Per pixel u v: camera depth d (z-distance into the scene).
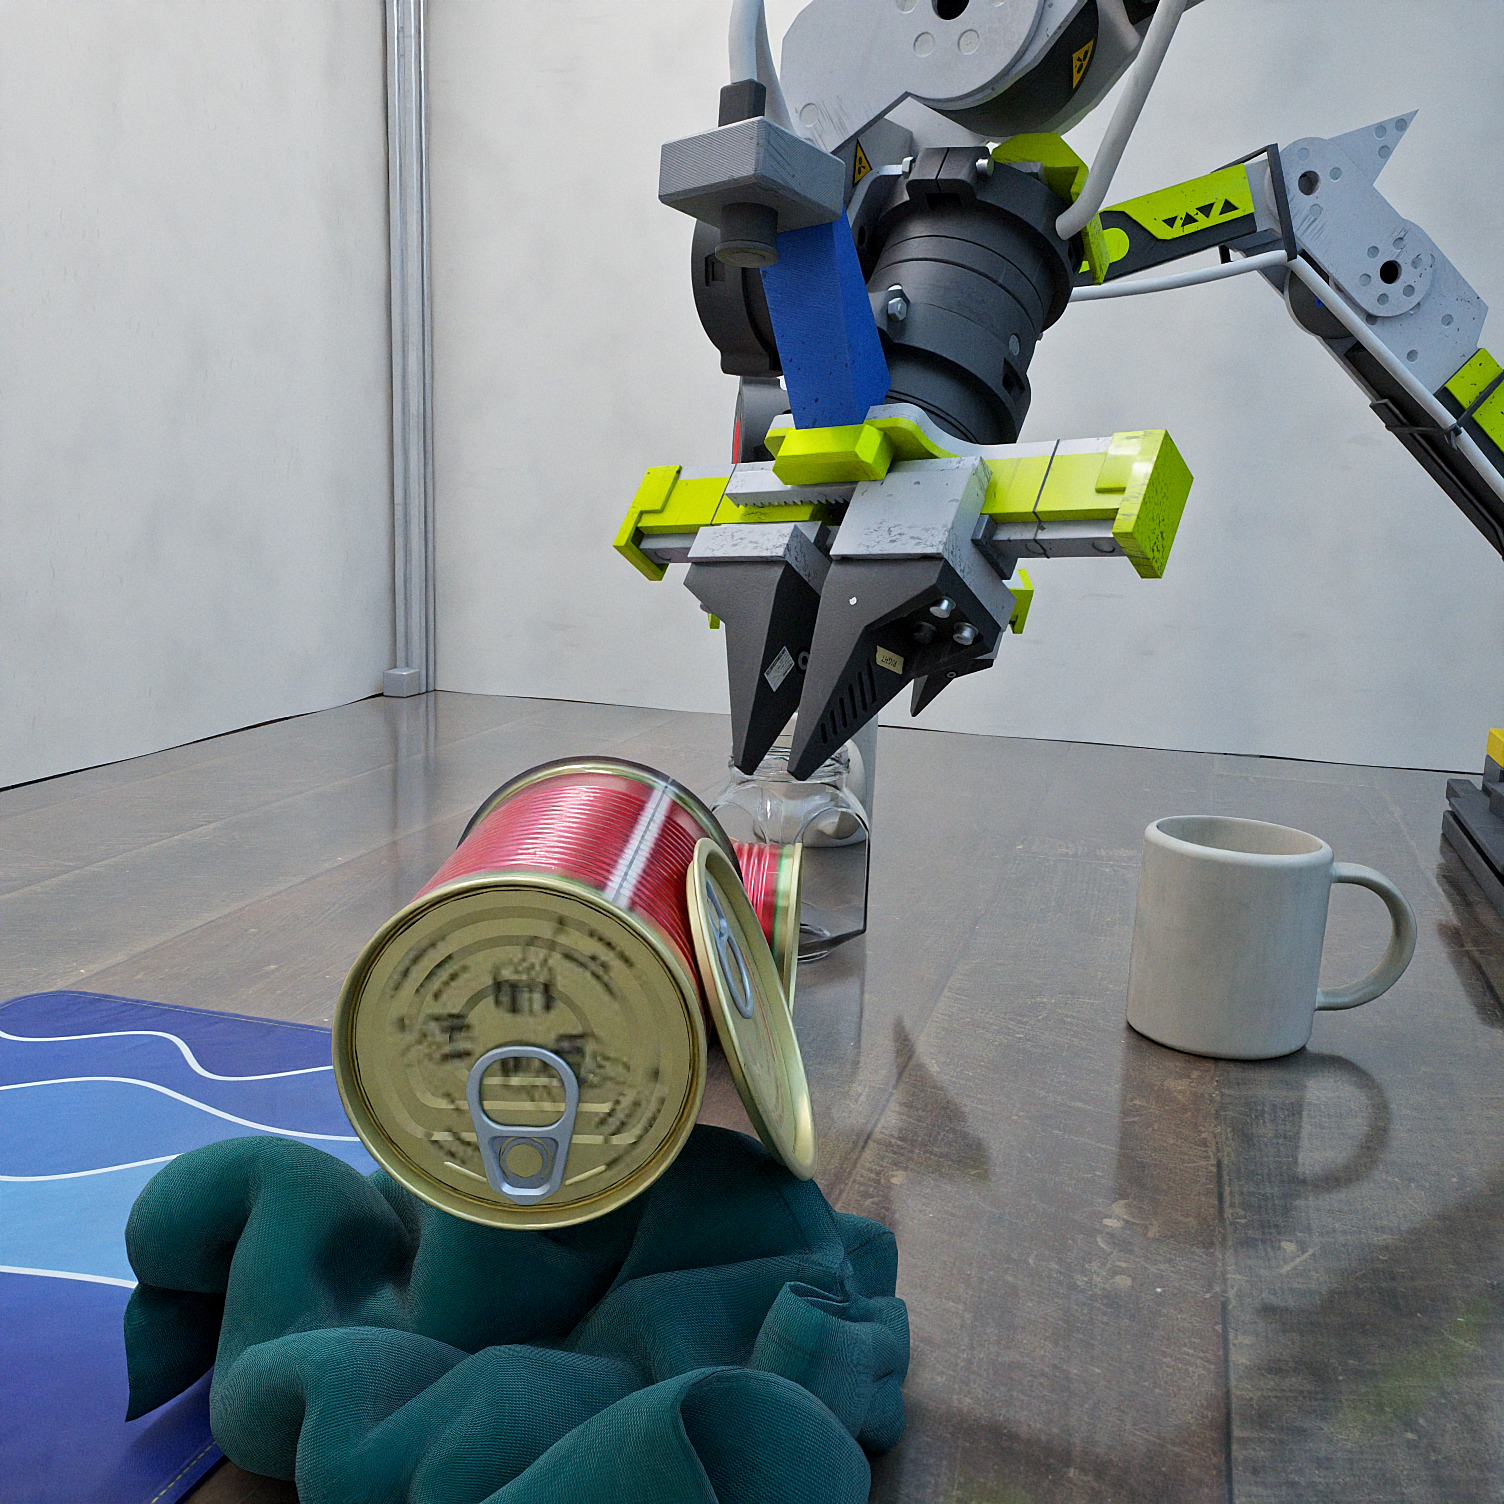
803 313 0.416
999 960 0.776
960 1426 0.395
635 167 1.467
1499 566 1.312
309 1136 0.544
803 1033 0.665
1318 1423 0.402
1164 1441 0.392
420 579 1.569
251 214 1.314
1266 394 1.339
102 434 1.151
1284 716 1.385
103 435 1.152
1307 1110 0.603
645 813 0.409
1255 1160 0.556
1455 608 1.326
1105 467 0.389
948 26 0.433
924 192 0.451
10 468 1.073
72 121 1.099
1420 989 0.754
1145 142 1.332
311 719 1.416
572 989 0.340
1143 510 0.378
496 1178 0.348
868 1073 0.624
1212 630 1.383
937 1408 0.402
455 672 1.613
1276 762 1.363
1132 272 0.764
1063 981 0.747
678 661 1.533
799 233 0.407
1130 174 1.339
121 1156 0.525
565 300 1.512
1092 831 1.069
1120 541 0.379
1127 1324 0.445
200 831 0.985
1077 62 0.454
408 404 1.544
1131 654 1.409
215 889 0.855
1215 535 1.367
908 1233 0.494
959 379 0.433
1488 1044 0.683
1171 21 0.406
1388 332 0.786
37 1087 0.579
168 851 0.933
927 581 0.395
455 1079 0.346
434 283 1.550
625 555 0.497
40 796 1.068
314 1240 0.366
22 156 1.059
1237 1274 0.476
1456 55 1.251
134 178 1.163
